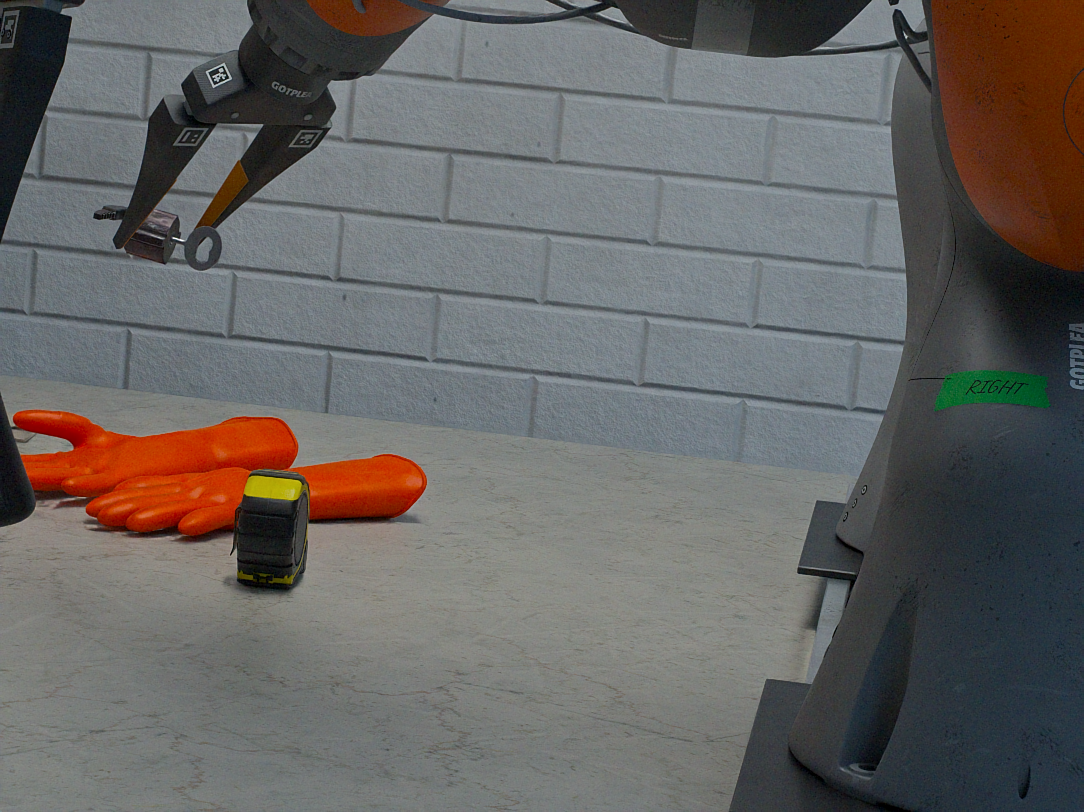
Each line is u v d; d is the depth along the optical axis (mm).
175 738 1548
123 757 1502
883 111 2829
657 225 2880
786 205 2857
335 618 1874
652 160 2872
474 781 1521
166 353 2980
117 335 2986
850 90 2831
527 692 1726
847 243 2853
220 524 2091
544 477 2500
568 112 2879
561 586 2045
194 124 1727
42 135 2969
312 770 1512
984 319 1433
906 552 1409
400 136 2909
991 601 1372
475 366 2930
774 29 1594
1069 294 1434
